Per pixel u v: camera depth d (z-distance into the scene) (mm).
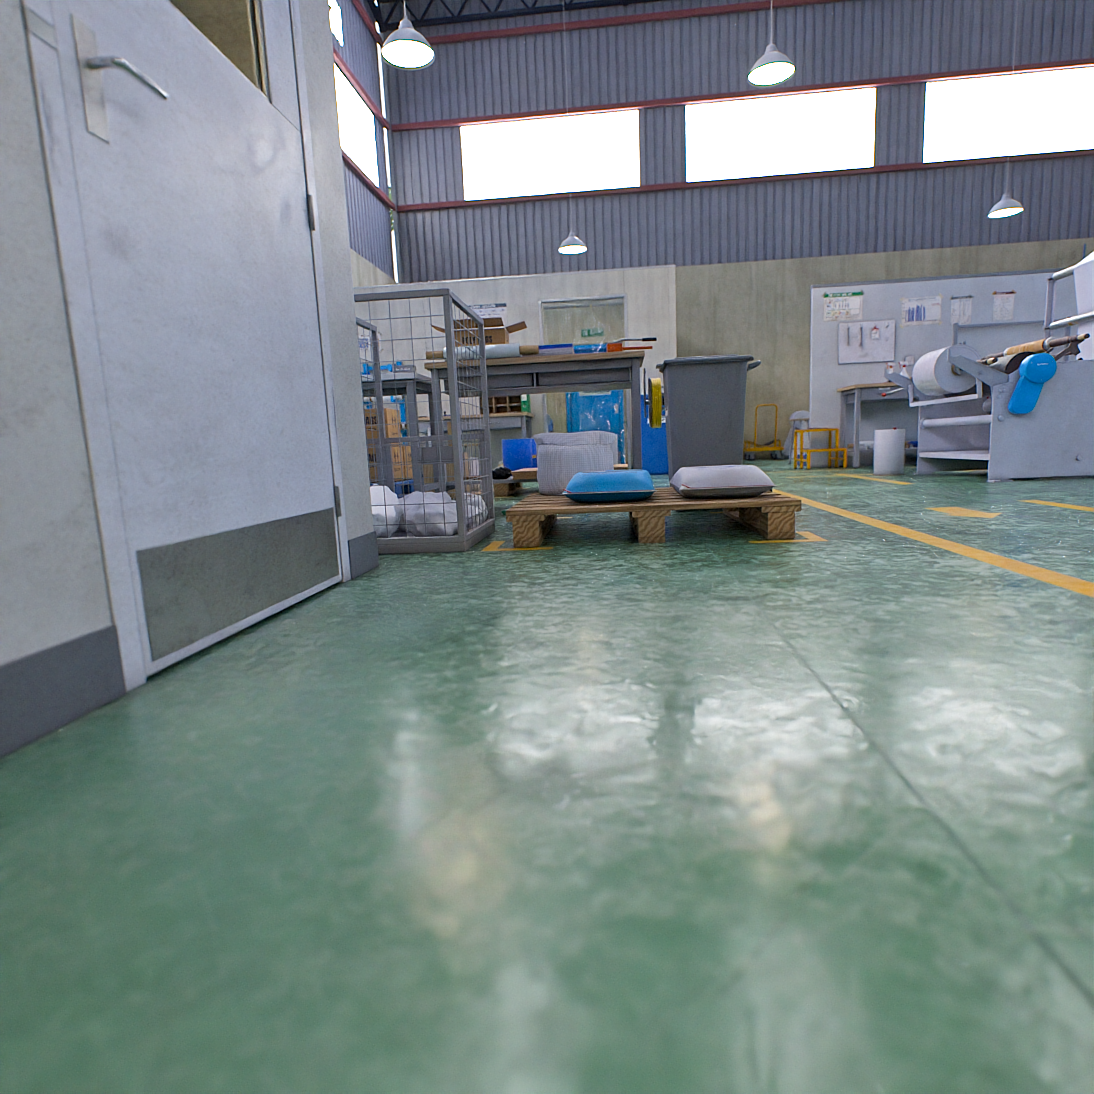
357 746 921
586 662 1233
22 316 997
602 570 2124
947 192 11463
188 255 1390
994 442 4827
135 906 608
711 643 1313
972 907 559
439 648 1361
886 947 520
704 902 579
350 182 10429
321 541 1965
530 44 11715
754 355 12053
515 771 829
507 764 848
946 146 11350
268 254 1712
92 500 1119
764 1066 426
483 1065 435
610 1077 423
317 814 750
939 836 658
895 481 5316
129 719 1055
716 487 2721
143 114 1267
